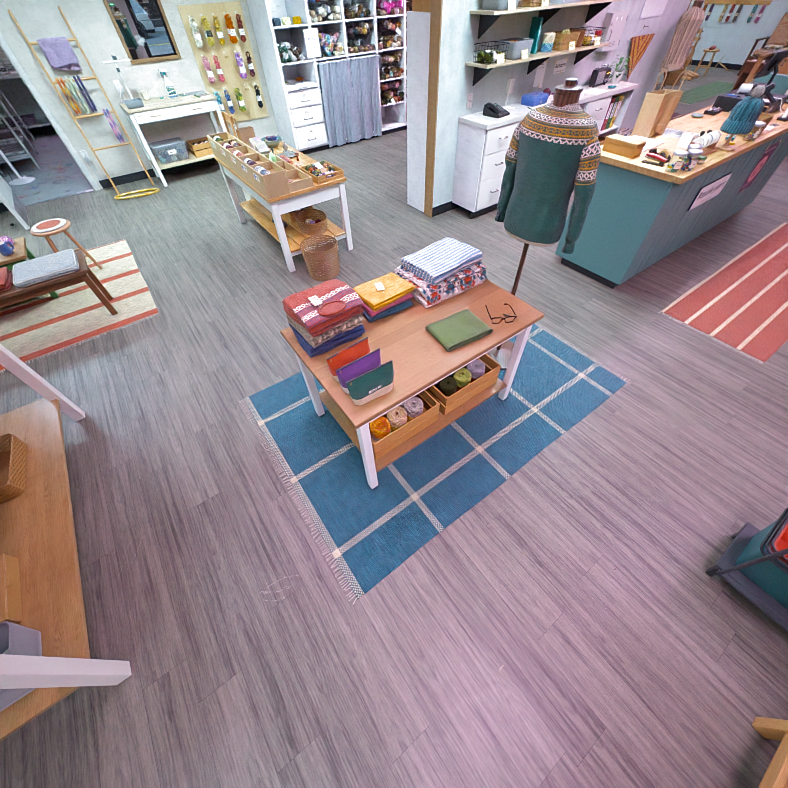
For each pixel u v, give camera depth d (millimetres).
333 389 1505
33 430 2010
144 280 3394
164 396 2439
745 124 2455
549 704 1365
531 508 1860
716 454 2030
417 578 1662
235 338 2810
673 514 1818
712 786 1218
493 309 1825
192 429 2252
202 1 4437
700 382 2378
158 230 4075
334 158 5492
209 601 1626
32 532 1633
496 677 1422
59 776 1279
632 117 5180
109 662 1384
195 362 2647
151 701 1405
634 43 4233
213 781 1260
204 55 4727
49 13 3846
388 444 1855
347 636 1524
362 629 1539
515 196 1768
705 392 2322
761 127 2793
